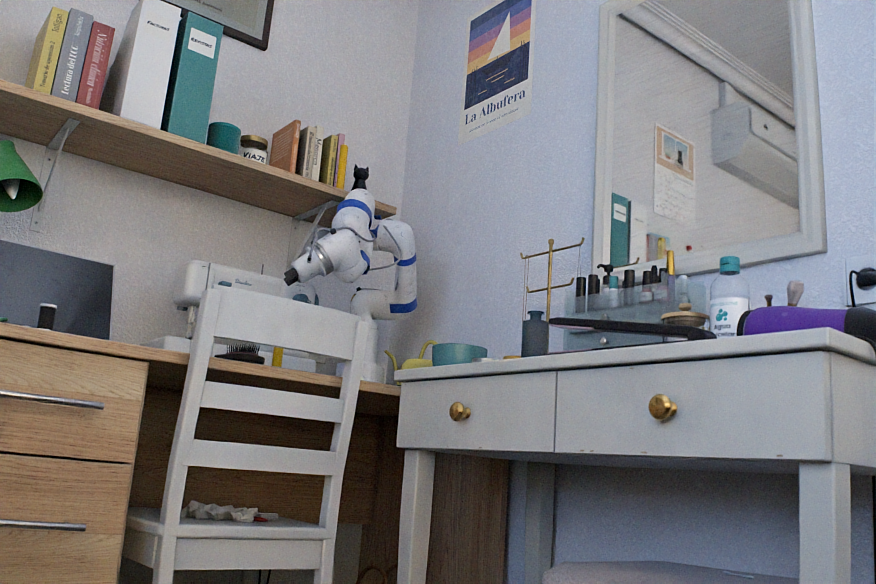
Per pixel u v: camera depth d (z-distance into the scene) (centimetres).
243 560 137.3
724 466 117.6
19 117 166.9
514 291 196.6
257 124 218.7
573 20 199.2
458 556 186.5
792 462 92.9
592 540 162.5
